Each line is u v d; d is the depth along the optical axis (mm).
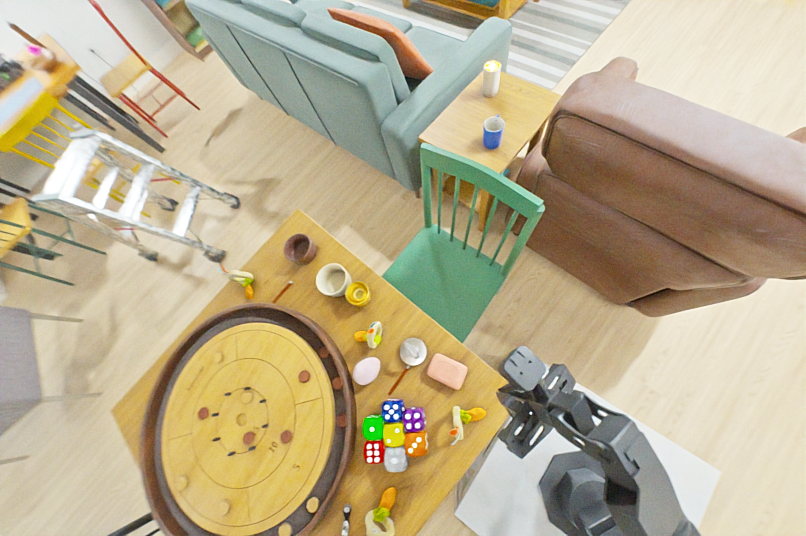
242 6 1411
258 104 2350
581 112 599
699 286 823
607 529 535
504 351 1378
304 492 653
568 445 705
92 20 2343
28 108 1400
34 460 1665
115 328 1873
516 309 1431
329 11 1214
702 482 630
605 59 1835
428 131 1192
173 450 744
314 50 1159
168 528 671
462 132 1158
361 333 765
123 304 1927
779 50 1620
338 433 699
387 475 656
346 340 781
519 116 1132
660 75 1717
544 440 719
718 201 523
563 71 1859
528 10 2116
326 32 1130
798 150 462
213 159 2231
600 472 668
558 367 410
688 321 1266
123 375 1740
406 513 624
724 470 1074
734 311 1242
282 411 724
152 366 870
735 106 1558
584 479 622
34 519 1541
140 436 755
